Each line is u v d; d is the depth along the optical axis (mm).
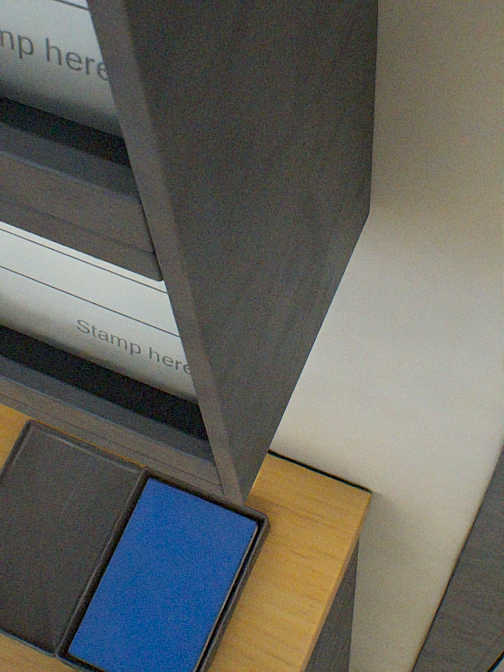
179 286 222
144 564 620
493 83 310
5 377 337
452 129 335
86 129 229
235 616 618
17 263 341
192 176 201
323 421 586
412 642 973
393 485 627
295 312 323
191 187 202
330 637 800
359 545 764
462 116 328
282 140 250
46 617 620
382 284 434
